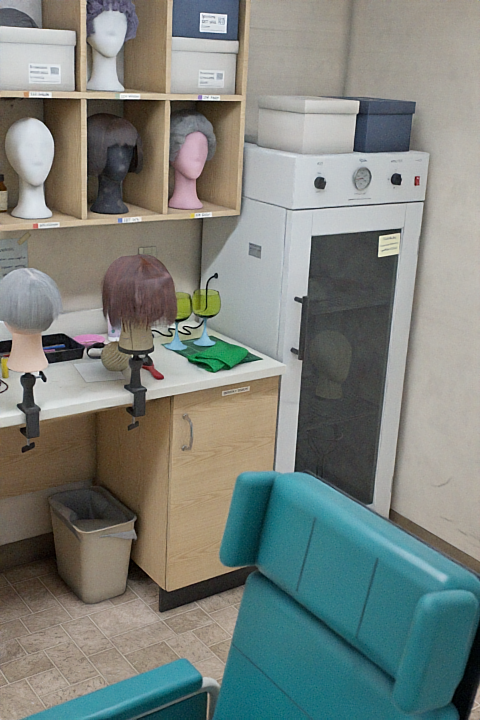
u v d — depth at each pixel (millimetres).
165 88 2877
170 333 3349
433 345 3438
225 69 3009
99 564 3142
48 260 3130
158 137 2953
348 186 3067
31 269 2464
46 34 2638
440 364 3422
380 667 1438
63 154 2883
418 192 3260
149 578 3364
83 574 3143
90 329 3276
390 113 3135
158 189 2999
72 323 3228
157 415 2982
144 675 1742
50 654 2921
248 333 3265
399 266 3318
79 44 2688
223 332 3399
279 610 1606
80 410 2666
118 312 2603
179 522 3042
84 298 3250
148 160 3026
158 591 3287
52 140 2781
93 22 2753
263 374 3025
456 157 3222
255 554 1648
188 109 3079
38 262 3112
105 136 2854
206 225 3393
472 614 1294
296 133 2985
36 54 2642
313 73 3534
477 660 1371
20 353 2496
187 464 2991
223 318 3386
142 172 3070
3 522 3323
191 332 3373
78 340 3185
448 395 3410
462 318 3302
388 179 3160
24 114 2931
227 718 1703
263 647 1633
